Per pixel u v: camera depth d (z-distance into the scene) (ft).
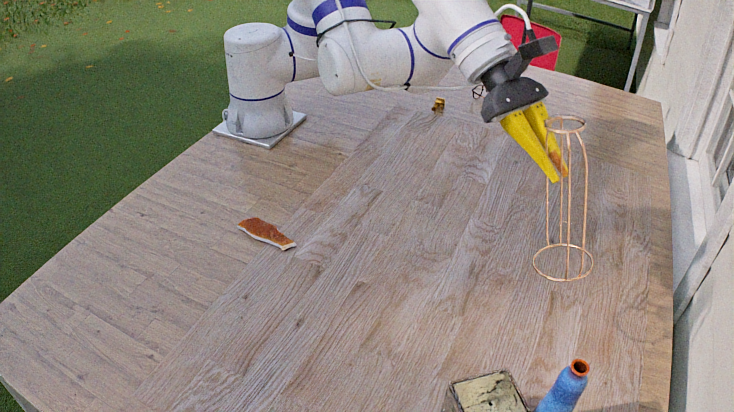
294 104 5.363
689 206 4.958
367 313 3.233
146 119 10.989
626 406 2.675
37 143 10.239
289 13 4.339
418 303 3.305
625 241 3.805
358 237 3.782
